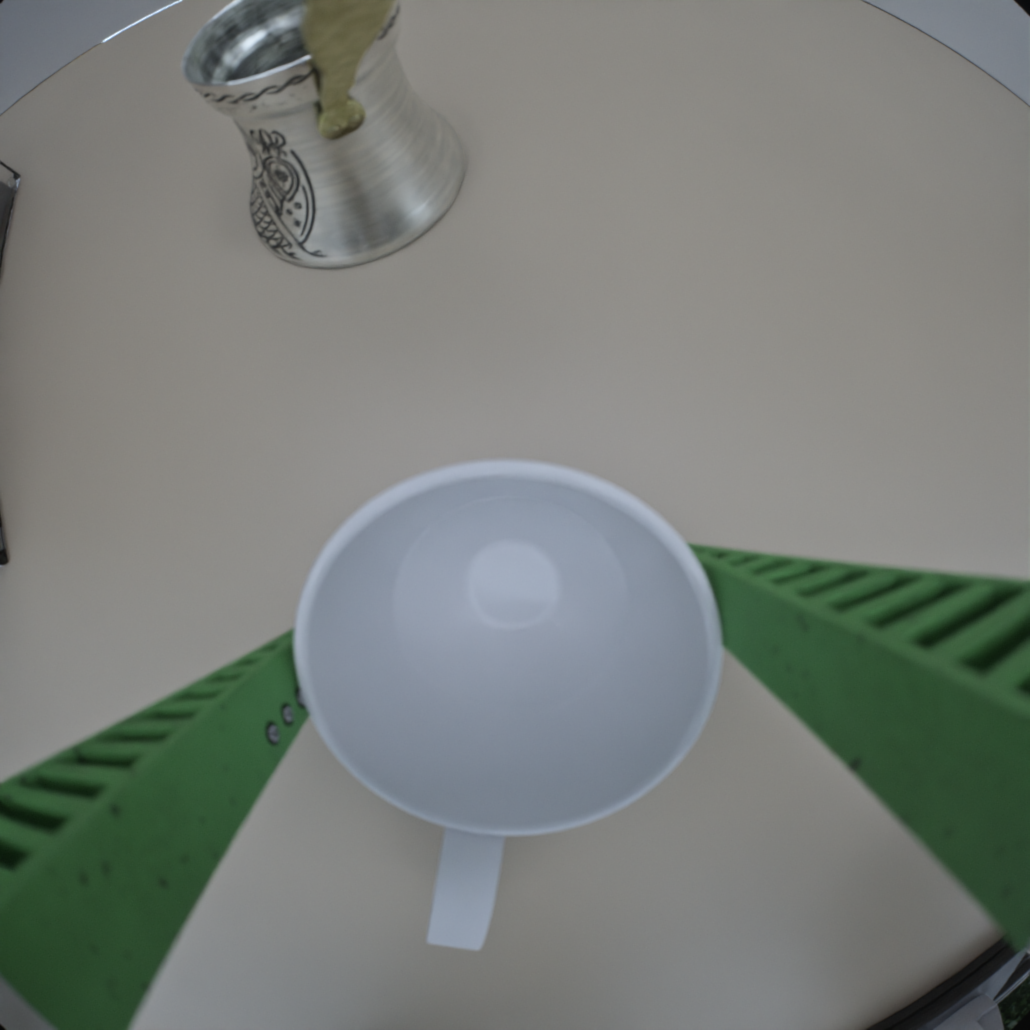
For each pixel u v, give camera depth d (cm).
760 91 15.6
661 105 15.5
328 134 9.9
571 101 15.5
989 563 15.5
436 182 14.2
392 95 10.5
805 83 15.7
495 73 15.5
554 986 15.2
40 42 11.4
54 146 15.3
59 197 15.3
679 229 15.5
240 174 15.4
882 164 15.6
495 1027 15.1
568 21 15.6
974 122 15.8
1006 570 15.5
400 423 15.3
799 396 15.5
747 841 15.3
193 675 15.2
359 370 15.4
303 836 15.2
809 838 15.3
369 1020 15.1
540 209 15.5
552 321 15.4
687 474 15.4
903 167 15.7
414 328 15.4
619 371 15.4
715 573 8.9
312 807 15.2
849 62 15.7
